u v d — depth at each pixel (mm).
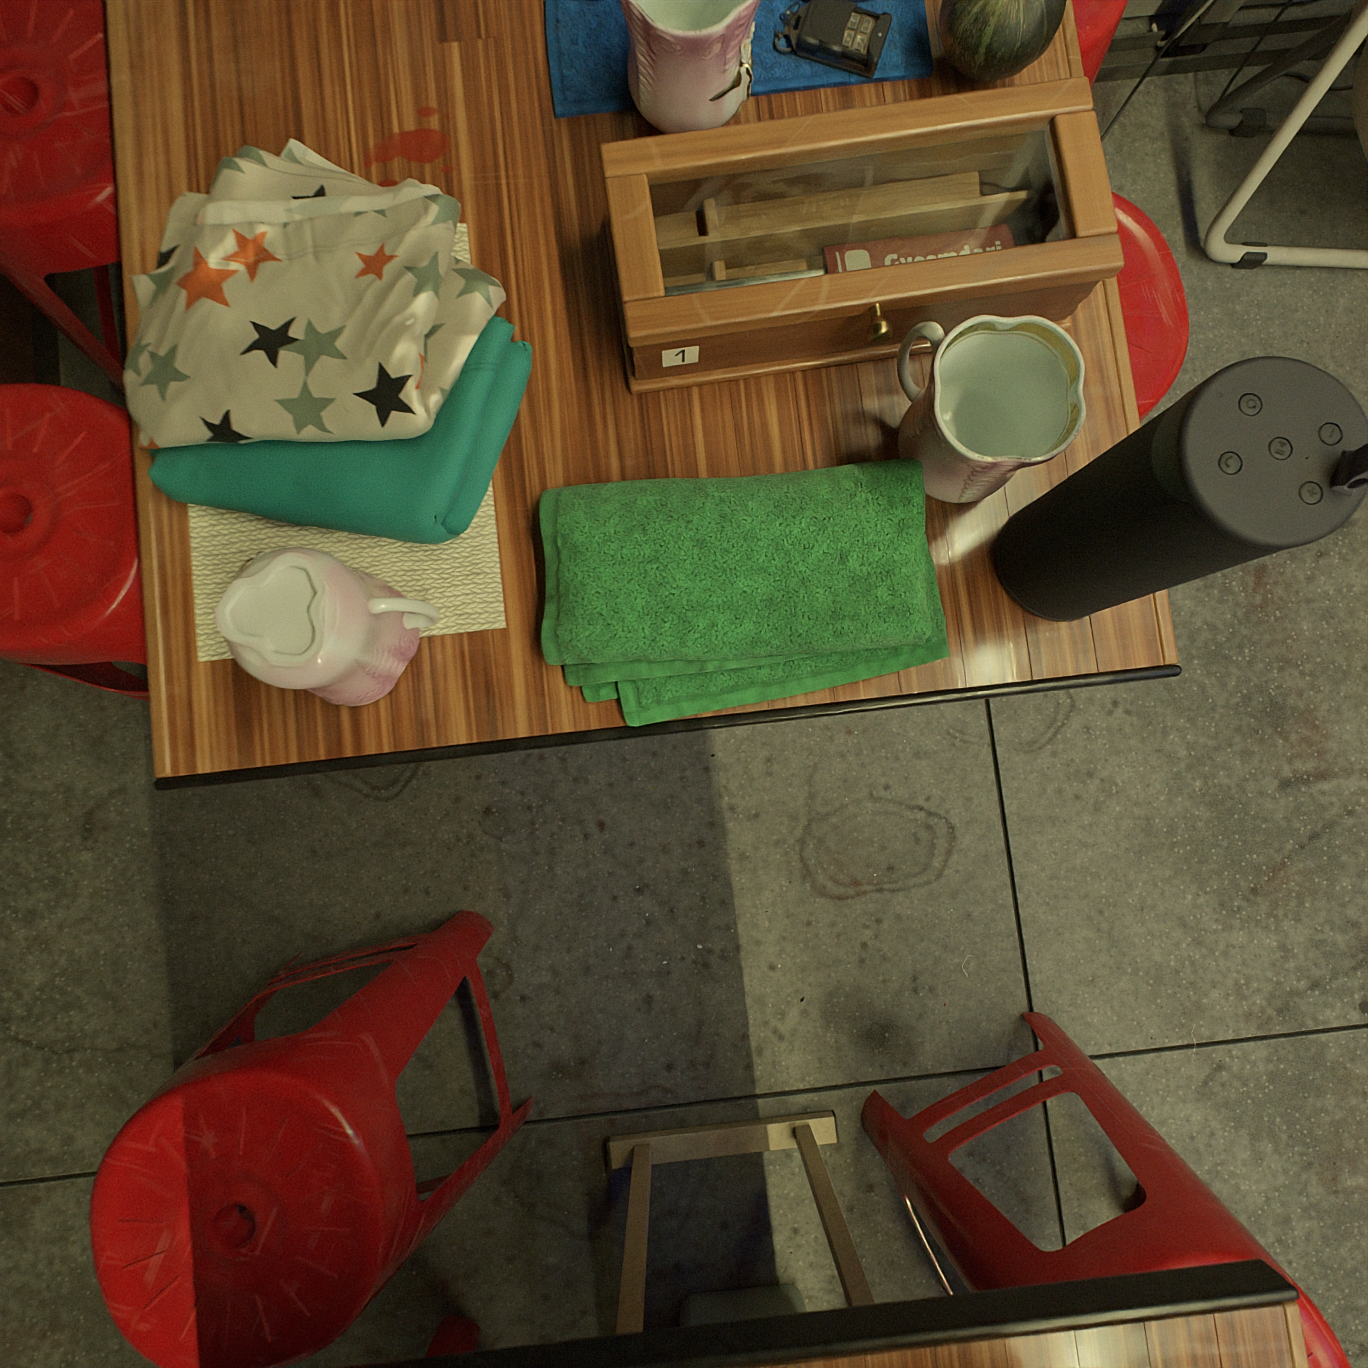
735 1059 1158
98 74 786
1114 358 471
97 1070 1157
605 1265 1137
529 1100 1134
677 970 1168
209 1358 695
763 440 468
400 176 480
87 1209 1143
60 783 1189
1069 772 1190
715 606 429
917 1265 1137
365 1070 769
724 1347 437
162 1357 694
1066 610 432
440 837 1183
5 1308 1133
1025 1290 454
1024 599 448
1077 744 1193
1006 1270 797
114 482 755
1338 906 1175
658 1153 1123
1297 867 1179
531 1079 1156
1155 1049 1167
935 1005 1164
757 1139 1125
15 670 1202
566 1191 1144
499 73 485
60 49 788
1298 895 1176
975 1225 860
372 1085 762
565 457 467
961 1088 1155
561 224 478
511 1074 1157
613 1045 1160
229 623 370
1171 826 1184
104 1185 704
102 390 1235
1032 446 416
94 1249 701
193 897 1176
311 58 486
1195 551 315
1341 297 1245
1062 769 1190
